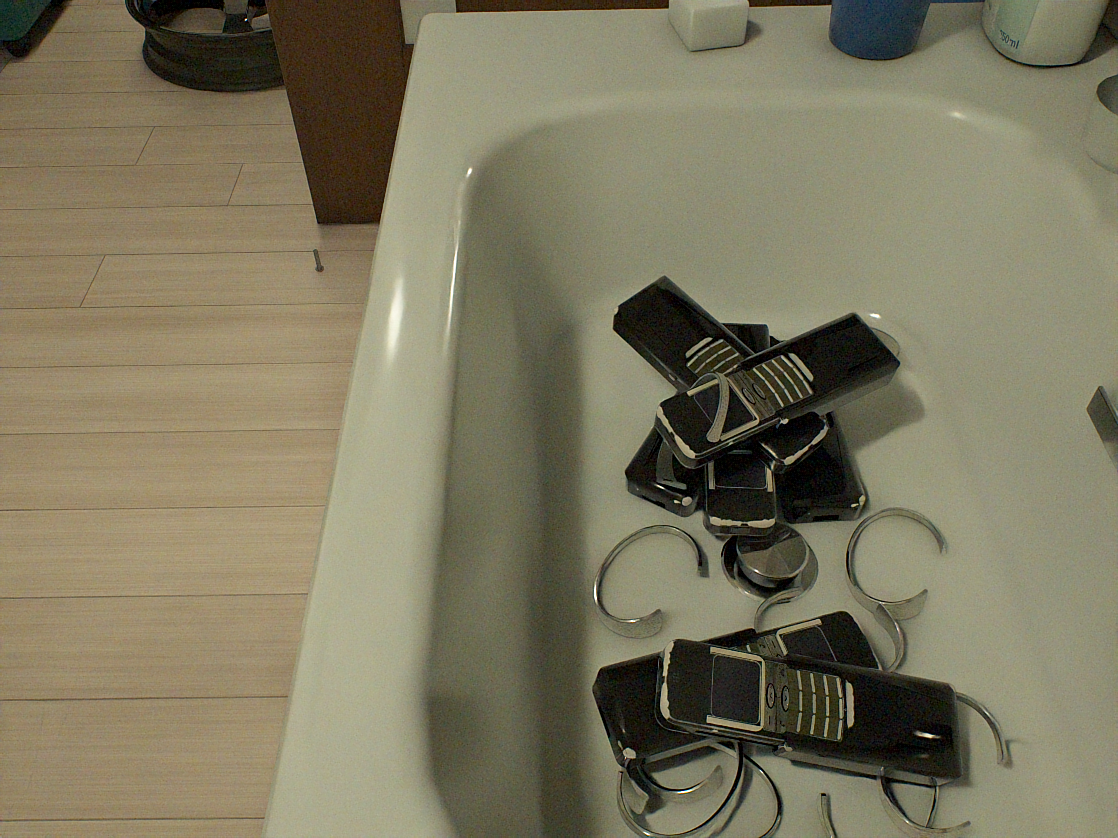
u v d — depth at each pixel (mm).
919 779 455
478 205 573
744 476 560
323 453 1488
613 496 594
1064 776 468
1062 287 542
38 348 1658
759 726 446
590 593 548
